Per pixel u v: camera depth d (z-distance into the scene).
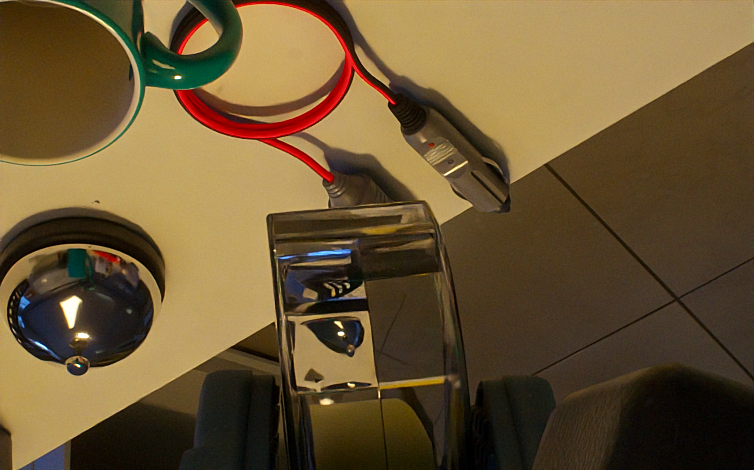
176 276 0.680
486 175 0.626
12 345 0.706
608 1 0.579
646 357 2.070
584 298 1.943
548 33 0.589
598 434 0.071
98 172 0.621
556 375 2.076
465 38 0.586
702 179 1.783
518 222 1.805
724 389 0.068
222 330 0.716
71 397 0.745
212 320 0.709
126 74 0.485
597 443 0.071
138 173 0.624
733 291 1.973
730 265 1.926
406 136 0.604
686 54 0.607
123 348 0.648
